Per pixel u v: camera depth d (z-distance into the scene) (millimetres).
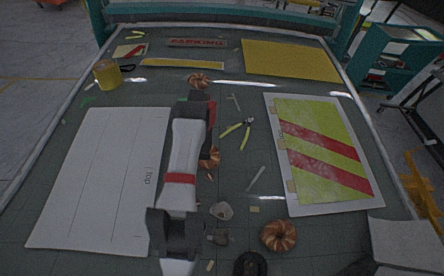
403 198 693
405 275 359
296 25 1227
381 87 2376
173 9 1145
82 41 2903
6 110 1978
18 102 2059
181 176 335
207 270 547
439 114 2024
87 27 3201
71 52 2706
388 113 2345
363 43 2159
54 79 2325
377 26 1934
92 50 2742
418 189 1206
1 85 2208
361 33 3821
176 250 343
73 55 2659
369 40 2058
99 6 1156
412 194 1584
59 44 2837
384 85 2478
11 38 2860
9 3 3600
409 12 5037
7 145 1722
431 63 3296
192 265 340
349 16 1152
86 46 2811
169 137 801
